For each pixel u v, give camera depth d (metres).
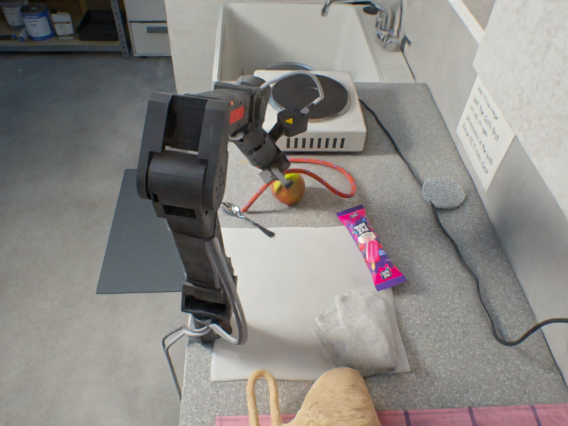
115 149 2.488
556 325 0.775
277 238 0.932
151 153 0.515
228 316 0.726
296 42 1.876
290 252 0.910
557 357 0.772
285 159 0.868
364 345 0.746
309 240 0.932
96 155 2.450
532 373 0.758
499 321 0.822
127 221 2.134
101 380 1.642
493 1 0.638
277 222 0.962
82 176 2.339
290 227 0.953
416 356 0.772
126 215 2.158
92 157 2.438
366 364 0.727
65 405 1.579
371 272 0.863
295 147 1.083
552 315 0.786
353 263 0.897
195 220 0.523
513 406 0.719
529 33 0.327
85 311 1.826
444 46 1.220
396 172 1.079
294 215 0.977
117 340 1.748
